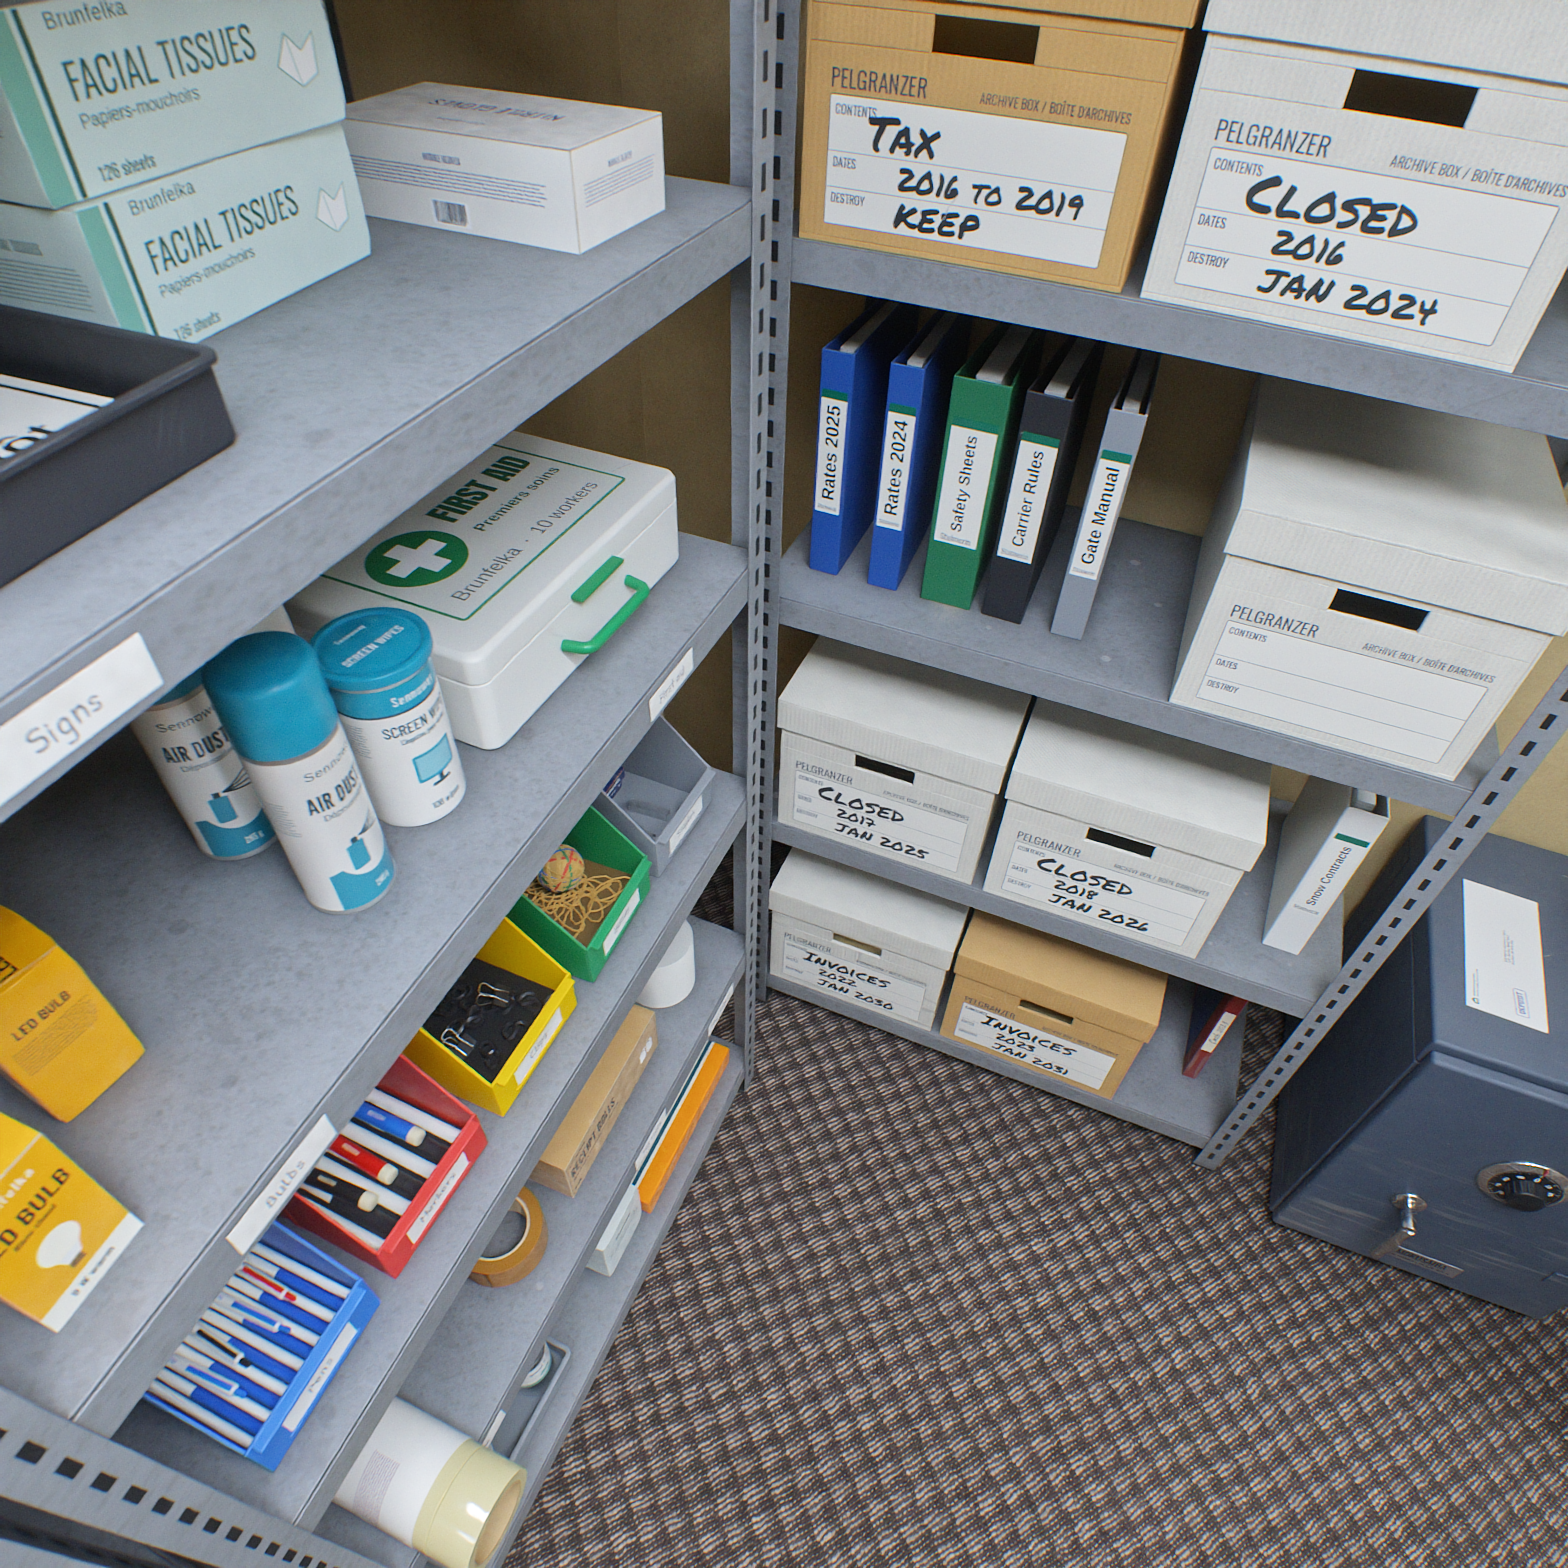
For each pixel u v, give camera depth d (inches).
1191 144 31.84
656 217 29.39
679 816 46.07
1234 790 51.82
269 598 17.96
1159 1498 55.77
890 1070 74.34
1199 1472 56.71
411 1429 39.13
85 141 18.87
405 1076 35.94
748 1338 61.23
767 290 33.83
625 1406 58.37
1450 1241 59.30
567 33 47.26
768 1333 61.47
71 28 17.91
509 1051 39.29
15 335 19.54
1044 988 63.45
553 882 43.16
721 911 84.06
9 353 19.97
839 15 33.16
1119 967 64.32
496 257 26.65
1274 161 31.21
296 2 21.70
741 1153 69.53
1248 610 41.65
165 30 19.44
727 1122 71.09
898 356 44.08
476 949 29.13
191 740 26.04
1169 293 35.03
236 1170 22.86
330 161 24.31
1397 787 44.09
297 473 18.38
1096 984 63.37
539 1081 39.34
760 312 33.83
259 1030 25.41
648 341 62.31
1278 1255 65.55
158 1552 28.29
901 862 61.10
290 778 24.19
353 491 19.09
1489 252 30.43
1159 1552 53.95
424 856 29.61
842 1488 55.81
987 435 44.05
